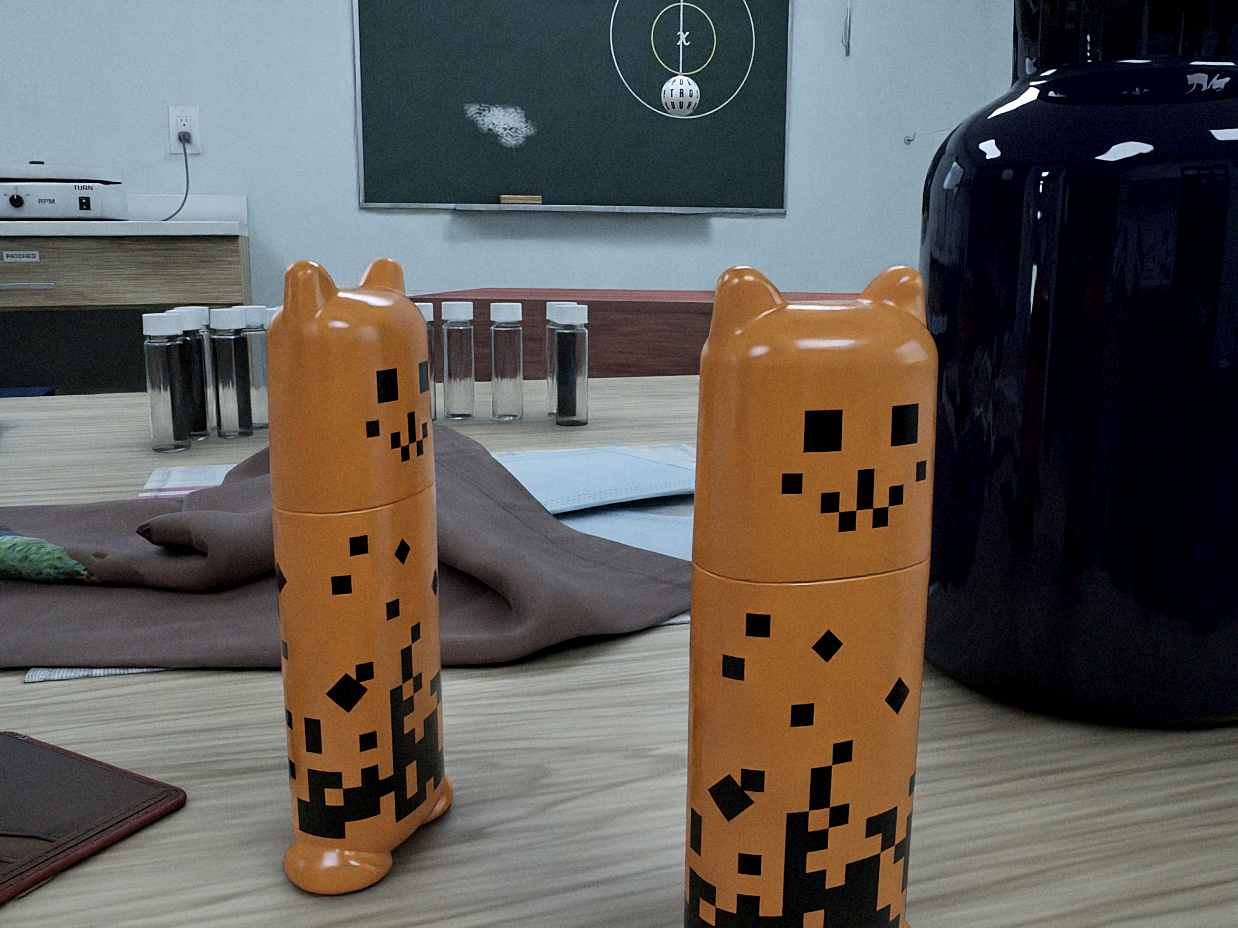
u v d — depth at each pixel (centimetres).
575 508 42.8
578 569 36.1
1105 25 24.7
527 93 309.4
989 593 26.5
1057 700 25.8
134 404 77.0
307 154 296.8
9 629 31.3
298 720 18.7
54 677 28.2
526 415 72.7
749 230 337.8
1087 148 23.6
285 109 293.0
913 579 15.1
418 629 19.6
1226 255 22.9
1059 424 24.7
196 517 34.5
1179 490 23.9
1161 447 23.9
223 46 285.5
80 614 32.4
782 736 14.7
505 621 32.1
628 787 23.0
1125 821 21.6
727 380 14.1
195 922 18.2
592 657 30.2
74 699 27.1
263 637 30.4
